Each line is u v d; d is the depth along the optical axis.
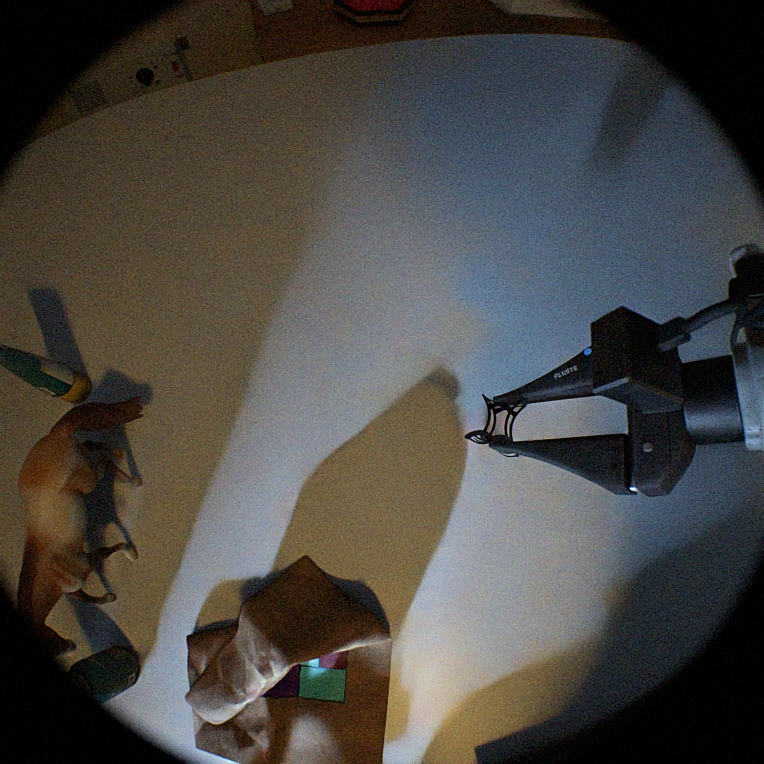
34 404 0.398
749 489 0.366
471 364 0.414
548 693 0.308
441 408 0.398
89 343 0.423
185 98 0.571
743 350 0.178
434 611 0.335
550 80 0.588
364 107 0.554
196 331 0.427
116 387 0.405
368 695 0.308
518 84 0.580
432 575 0.345
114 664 0.280
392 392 0.404
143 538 0.354
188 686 0.310
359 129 0.536
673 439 0.200
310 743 0.282
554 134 0.538
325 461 0.380
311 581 0.332
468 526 0.360
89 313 0.436
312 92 0.568
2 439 0.384
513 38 0.635
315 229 0.474
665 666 0.309
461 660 0.320
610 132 0.545
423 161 0.514
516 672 0.316
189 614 0.332
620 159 0.525
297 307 0.437
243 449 0.384
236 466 0.378
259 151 0.522
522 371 0.412
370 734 0.290
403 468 0.378
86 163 0.526
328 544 0.354
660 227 0.482
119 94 0.879
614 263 0.460
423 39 0.625
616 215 0.487
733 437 0.184
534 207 0.488
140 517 0.360
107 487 0.369
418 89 0.570
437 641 0.326
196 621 0.330
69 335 0.427
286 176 0.505
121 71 0.821
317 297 0.442
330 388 0.405
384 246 0.465
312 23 0.705
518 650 0.322
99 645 0.318
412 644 0.325
